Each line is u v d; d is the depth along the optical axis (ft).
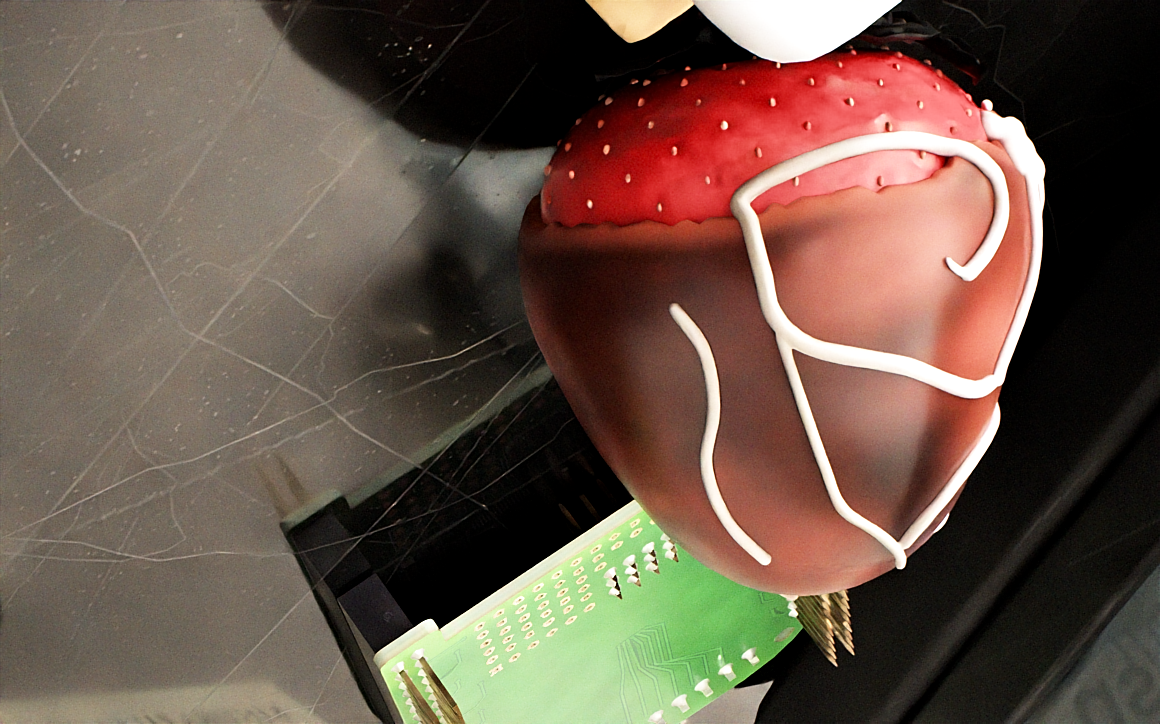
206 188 0.976
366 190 1.024
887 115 0.959
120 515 1.099
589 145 0.983
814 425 0.971
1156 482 1.334
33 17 0.869
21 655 1.138
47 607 1.122
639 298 0.967
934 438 0.989
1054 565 1.381
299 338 1.073
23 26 0.870
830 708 1.482
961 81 1.183
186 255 0.998
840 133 0.953
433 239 1.070
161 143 0.945
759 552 1.005
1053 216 1.317
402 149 1.017
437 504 1.221
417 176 1.034
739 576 1.025
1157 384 1.319
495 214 1.079
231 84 0.941
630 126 0.972
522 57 1.013
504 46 1.003
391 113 0.998
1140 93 1.272
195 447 1.091
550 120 1.051
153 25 0.900
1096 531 1.361
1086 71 1.232
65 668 1.163
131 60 0.907
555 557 1.234
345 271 1.055
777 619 1.397
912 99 0.967
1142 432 1.336
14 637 1.125
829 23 0.746
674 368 0.973
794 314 0.955
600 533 1.234
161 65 0.916
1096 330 1.333
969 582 1.408
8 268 0.953
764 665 1.535
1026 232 0.990
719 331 0.961
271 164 0.984
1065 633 1.384
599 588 1.269
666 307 0.963
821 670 1.481
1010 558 1.391
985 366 0.993
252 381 1.078
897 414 0.977
